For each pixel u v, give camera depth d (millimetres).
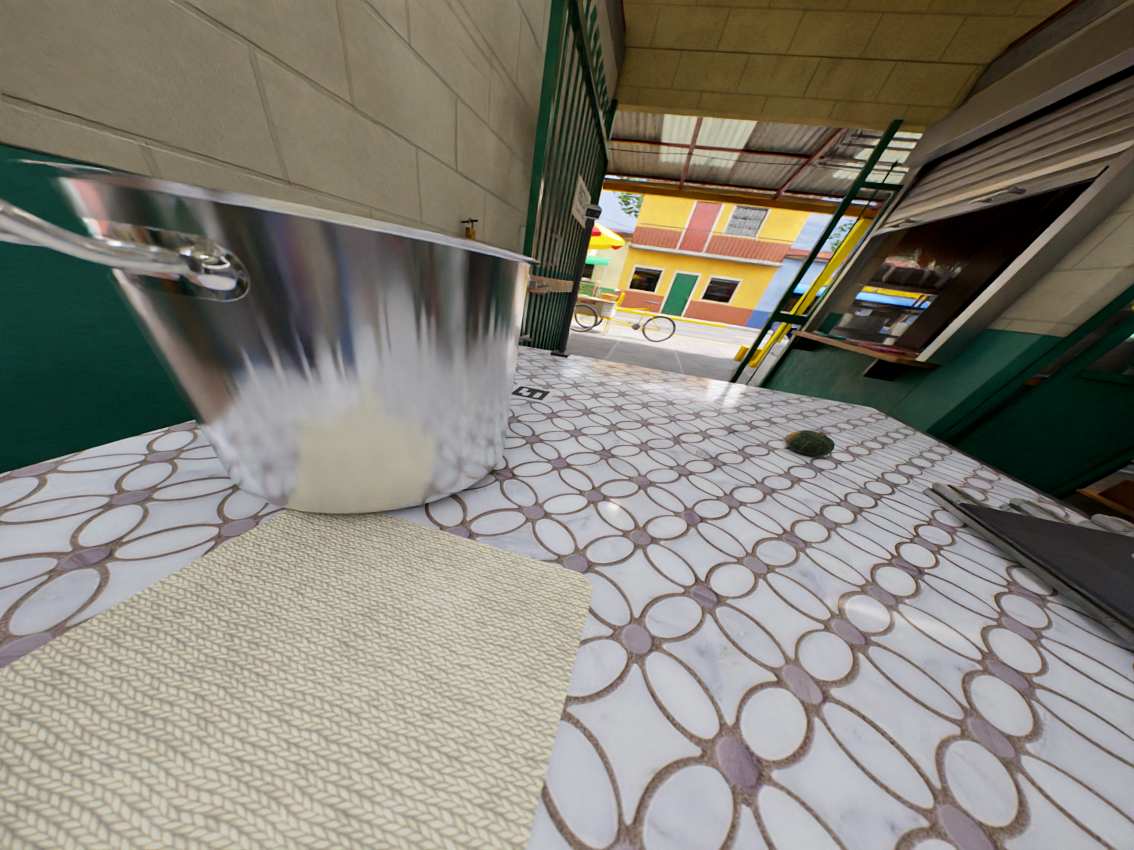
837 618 274
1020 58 1551
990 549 395
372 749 161
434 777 155
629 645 229
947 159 1724
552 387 748
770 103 1987
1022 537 375
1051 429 1206
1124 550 379
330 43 571
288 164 576
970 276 2171
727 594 281
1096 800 185
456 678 194
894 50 1771
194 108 451
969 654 259
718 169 3810
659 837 150
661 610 258
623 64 2031
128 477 311
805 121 2027
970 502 449
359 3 591
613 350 5036
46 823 129
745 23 1832
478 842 140
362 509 278
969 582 336
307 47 543
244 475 257
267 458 235
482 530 310
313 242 156
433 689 187
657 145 3458
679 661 224
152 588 217
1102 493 1974
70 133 370
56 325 407
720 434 622
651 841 149
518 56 1064
